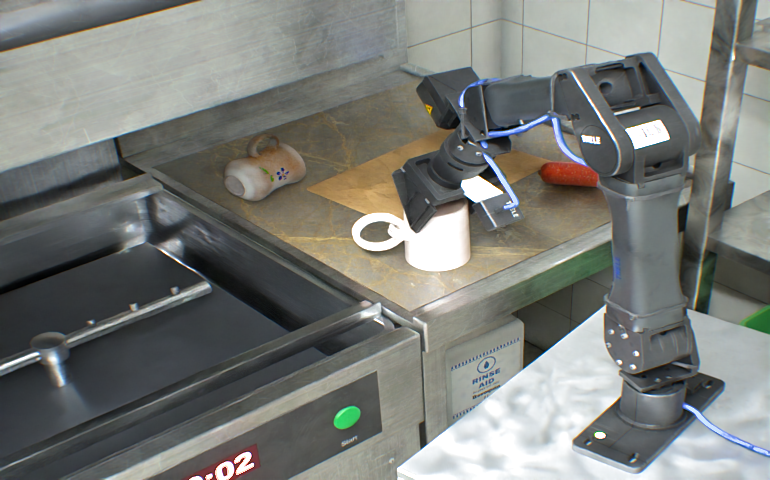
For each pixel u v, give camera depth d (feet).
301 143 6.221
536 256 5.173
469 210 5.064
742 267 6.968
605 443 4.004
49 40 3.110
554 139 6.148
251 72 3.567
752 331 4.576
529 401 4.259
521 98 3.949
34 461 4.125
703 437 4.056
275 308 5.533
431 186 4.670
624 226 3.684
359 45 3.775
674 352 3.917
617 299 3.868
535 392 4.302
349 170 5.919
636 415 4.045
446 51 7.311
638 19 6.630
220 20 3.404
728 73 4.831
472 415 4.204
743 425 4.102
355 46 3.766
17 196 5.643
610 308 3.916
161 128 6.209
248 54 3.526
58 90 3.200
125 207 6.015
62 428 4.867
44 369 5.223
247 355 4.623
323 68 3.731
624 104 3.635
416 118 6.434
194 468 4.289
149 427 4.851
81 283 5.825
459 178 4.667
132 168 6.119
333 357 4.649
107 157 5.843
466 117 4.384
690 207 5.358
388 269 5.117
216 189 5.812
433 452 4.042
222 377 4.492
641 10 6.582
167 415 4.914
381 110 6.541
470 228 5.392
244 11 3.439
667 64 6.634
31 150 3.242
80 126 3.299
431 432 5.313
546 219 5.437
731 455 3.972
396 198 5.656
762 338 4.534
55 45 3.127
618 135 3.464
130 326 5.487
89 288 5.783
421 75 6.907
